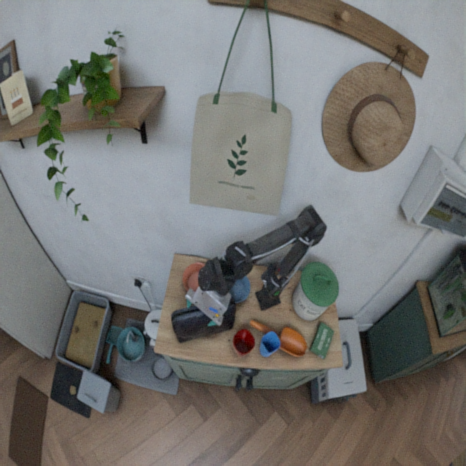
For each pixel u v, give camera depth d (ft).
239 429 4.010
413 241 2.942
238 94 1.696
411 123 1.670
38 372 3.642
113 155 2.328
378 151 1.689
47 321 4.000
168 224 3.093
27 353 3.785
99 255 3.839
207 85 1.802
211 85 1.801
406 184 2.258
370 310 4.676
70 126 1.393
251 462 3.595
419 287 3.527
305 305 2.814
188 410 4.124
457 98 1.341
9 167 2.342
